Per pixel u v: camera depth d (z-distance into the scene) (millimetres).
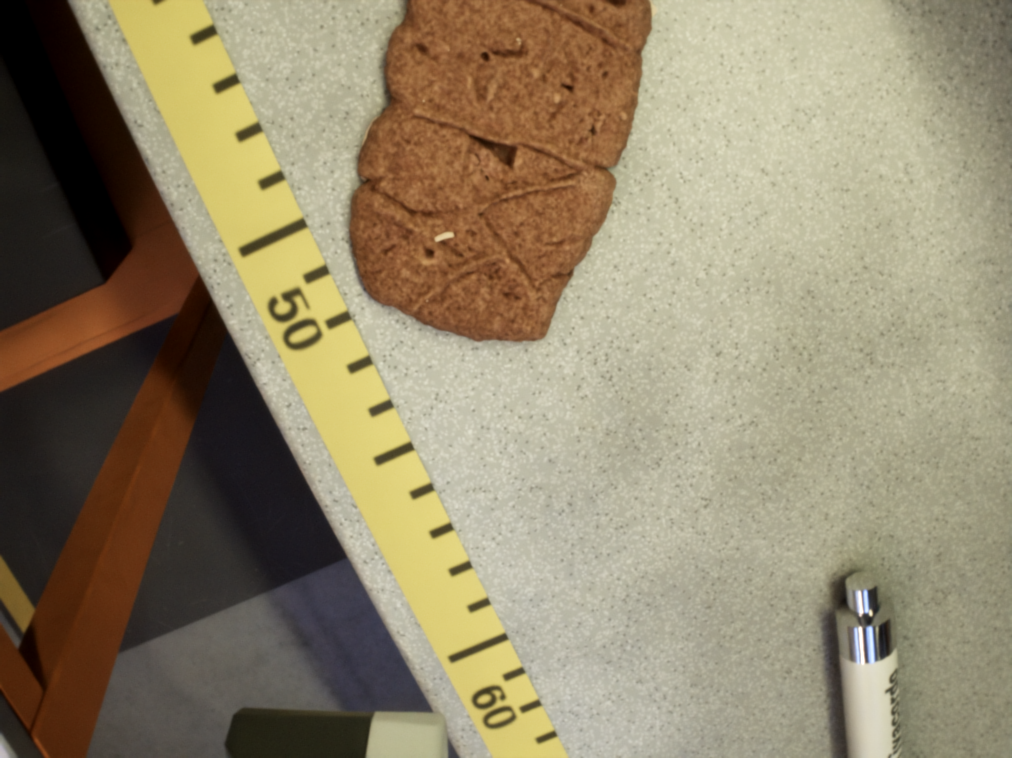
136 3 201
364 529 243
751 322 237
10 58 740
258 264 221
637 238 228
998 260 238
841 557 259
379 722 76
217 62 207
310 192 218
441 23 203
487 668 258
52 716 360
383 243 216
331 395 232
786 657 267
